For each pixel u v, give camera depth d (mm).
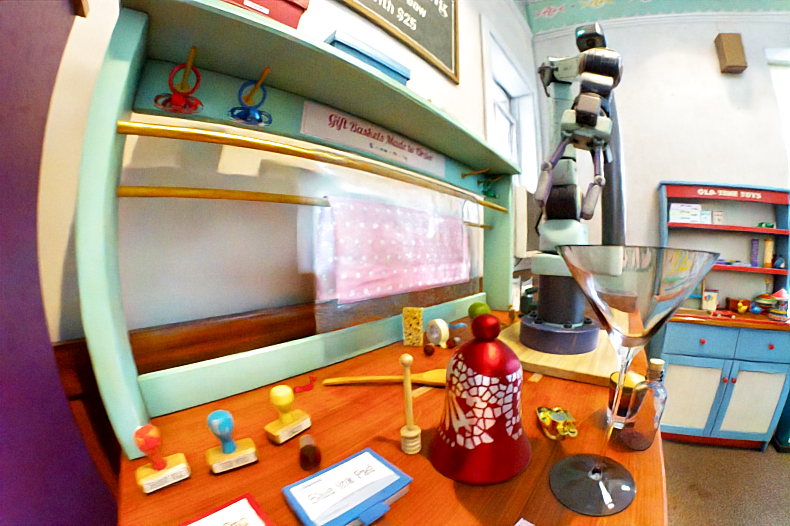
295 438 255
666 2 1075
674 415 1167
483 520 168
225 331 361
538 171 1803
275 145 282
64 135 128
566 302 495
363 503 165
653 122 1415
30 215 86
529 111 1754
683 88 1226
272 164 432
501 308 951
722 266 1145
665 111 1347
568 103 450
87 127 98
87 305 121
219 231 368
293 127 365
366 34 545
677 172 1385
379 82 360
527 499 186
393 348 575
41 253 128
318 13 420
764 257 1005
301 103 367
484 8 1077
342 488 178
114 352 142
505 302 940
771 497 532
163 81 184
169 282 302
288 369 397
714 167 1223
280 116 343
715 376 1032
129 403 149
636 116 1475
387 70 388
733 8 783
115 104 114
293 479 194
